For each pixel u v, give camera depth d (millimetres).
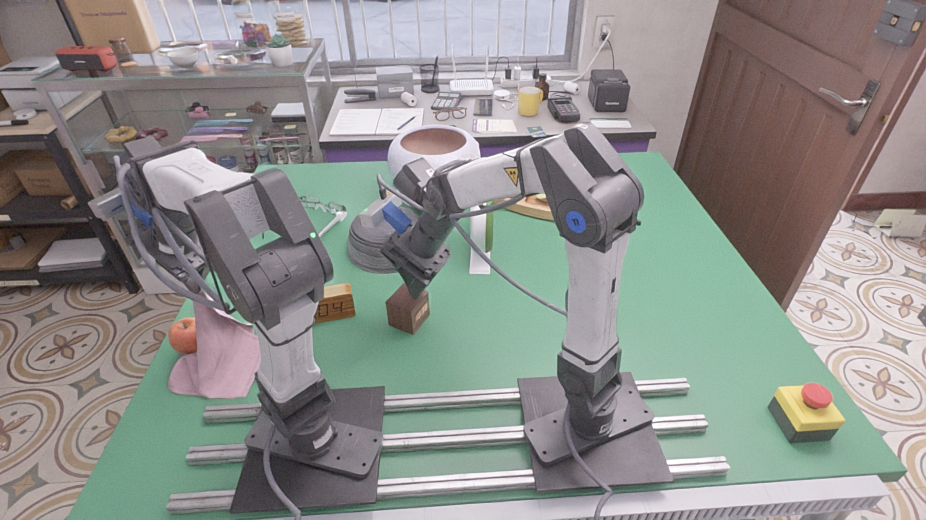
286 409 668
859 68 1447
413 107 2037
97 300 2302
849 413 838
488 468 764
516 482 725
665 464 740
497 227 1257
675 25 2191
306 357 616
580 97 2119
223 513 712
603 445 764
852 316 2217
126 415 837
